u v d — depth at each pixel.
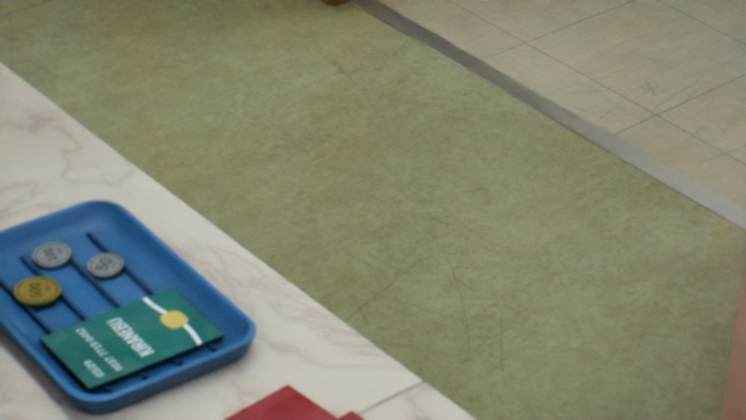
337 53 3.291
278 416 0.994
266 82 3.191
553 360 2.580
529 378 2.543
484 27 3.404
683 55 3.354
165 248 1.125
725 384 2.552
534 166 3.009
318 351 1.074
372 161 2.996
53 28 3.311
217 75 3.202
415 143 3.050
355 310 2.654
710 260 2.807
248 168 2.957
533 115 3.146
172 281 1.116
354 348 1.078
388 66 3.262
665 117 3.164
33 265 1.118
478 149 3.044
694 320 2.675
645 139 3.099
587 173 3.000
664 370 2.572
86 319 1.076
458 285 2.720
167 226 1.173
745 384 2.298
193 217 1.183
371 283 2.712
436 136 3.072
